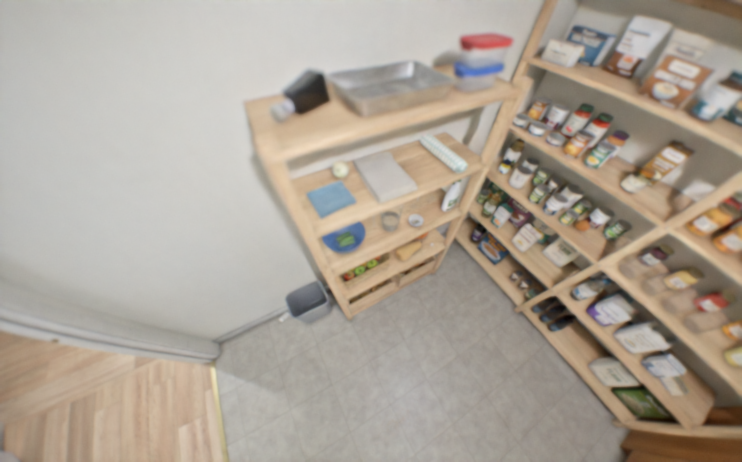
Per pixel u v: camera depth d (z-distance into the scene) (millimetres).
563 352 1493
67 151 485
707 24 658
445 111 604
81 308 786
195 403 1343
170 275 923
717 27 640
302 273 1460
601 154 916
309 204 801
